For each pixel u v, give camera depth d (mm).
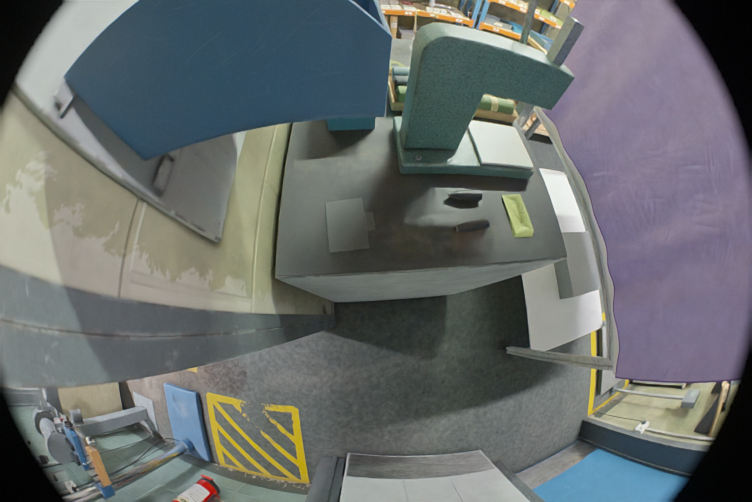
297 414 1127
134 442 715
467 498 585
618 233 465
